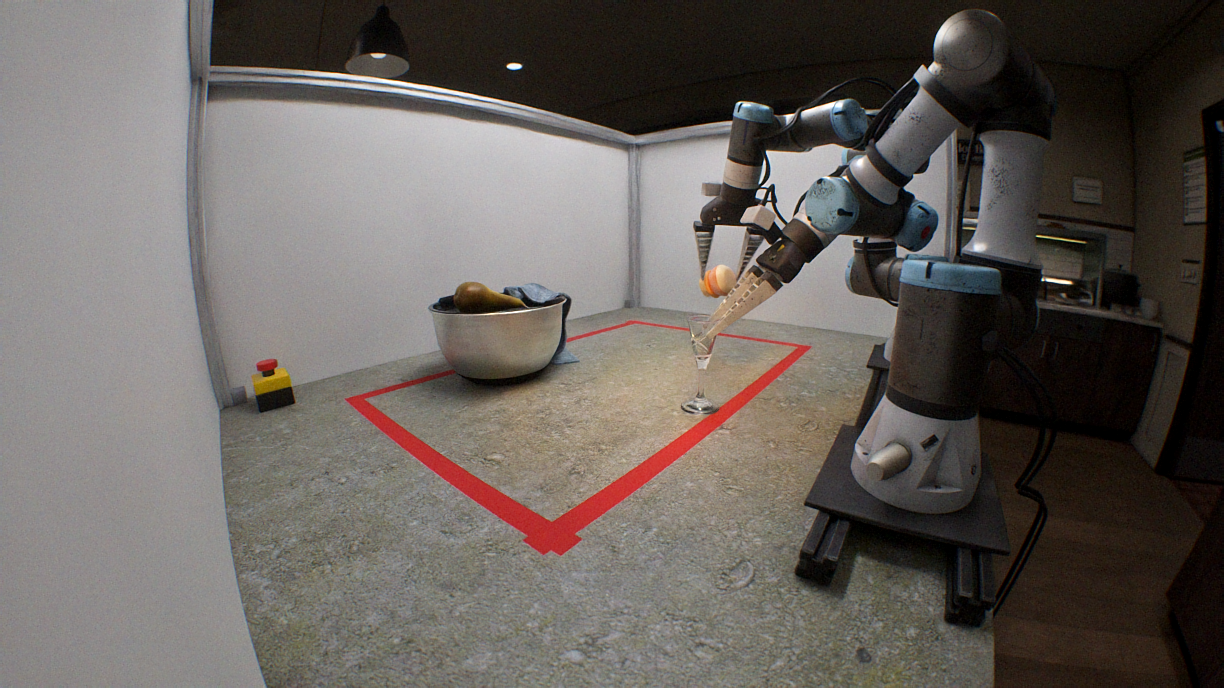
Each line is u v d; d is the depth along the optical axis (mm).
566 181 1186
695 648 219
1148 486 1066
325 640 195
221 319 545
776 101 3274
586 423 562
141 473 111
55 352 55
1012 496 1381
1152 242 1375
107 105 88
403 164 792
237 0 1270
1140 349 1379
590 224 1296
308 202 648
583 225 1272
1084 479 1325
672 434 526
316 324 700
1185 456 959
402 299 848
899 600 230
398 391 670
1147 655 391
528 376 719
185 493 176
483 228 990
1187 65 640
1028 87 218
